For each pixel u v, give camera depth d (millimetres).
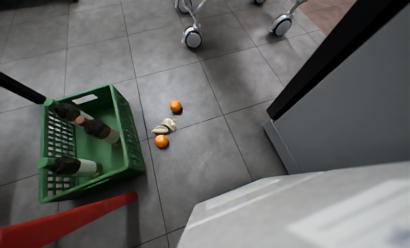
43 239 239
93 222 533
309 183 231
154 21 1004
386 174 152
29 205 556
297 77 393
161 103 737
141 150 640
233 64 842
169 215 541
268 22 995
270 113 563
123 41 924
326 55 307
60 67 838
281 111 515
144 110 721
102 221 534
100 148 637
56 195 434
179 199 562
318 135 386
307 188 208
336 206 124
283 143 542
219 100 743
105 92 627
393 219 84
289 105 469
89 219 332
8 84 591
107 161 614
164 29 970
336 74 300
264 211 180
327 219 109
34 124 693
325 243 85
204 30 964
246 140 657
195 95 756
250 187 404
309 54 871
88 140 652
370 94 257
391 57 220
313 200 157
